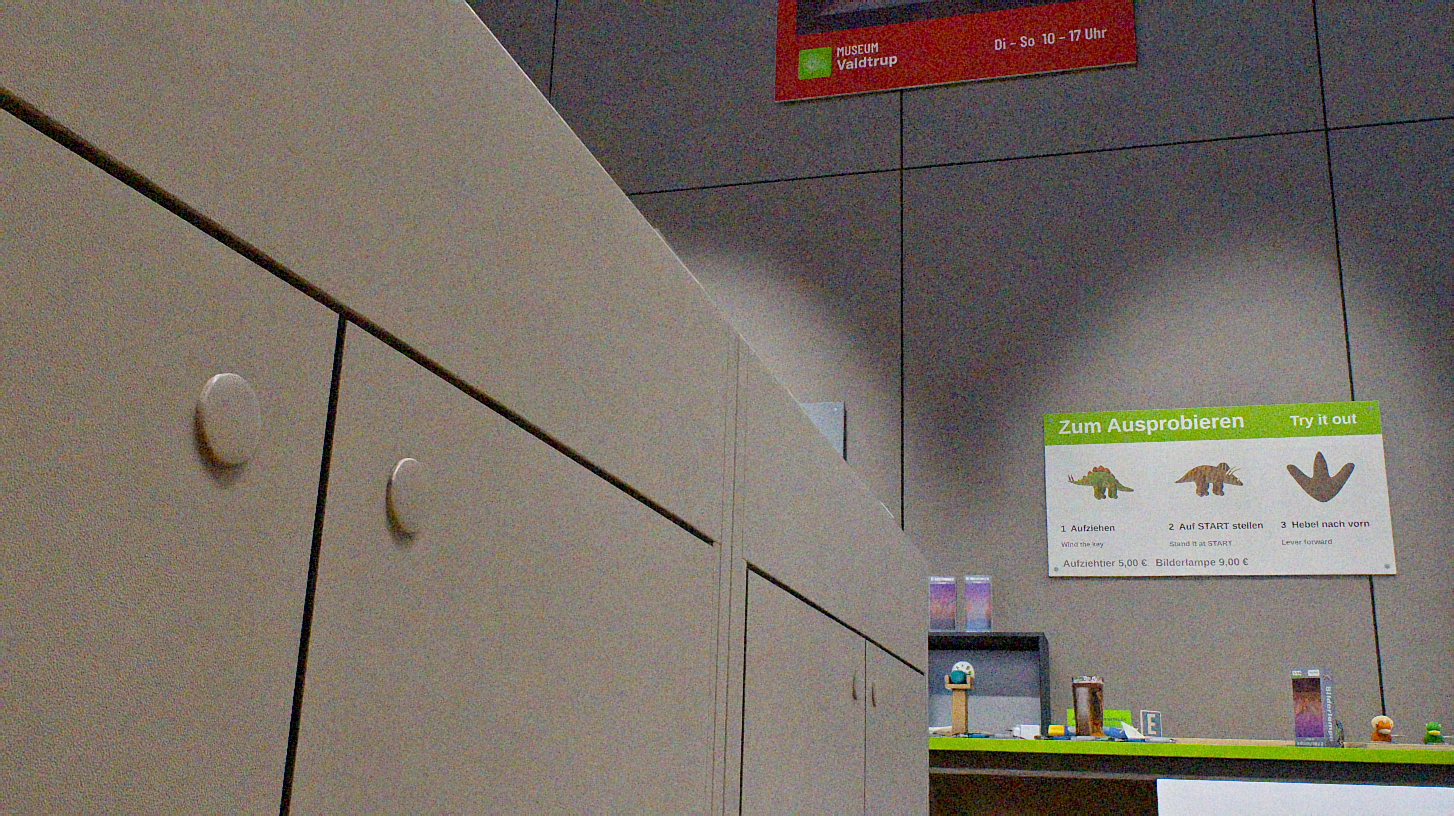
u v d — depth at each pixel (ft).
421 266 1.482
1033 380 12.502
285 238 1.236
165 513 1.053
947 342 12.841
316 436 1.257
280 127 1.237
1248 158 12.499
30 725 0.914
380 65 1.416
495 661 1.602
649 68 14.664
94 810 0.967
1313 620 11.262
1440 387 11.479
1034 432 12.366
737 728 2.627
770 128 14.030
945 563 12.269
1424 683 10.899
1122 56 13.007
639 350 2.166
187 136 1.109
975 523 12.291
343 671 1.284
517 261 1.727
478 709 1.554
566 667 1.811
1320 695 9.150
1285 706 11.144
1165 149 12.751
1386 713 10.918
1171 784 6.028
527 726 1.682
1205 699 11.332
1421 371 11.558
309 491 1.242
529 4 15.369
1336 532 11.379
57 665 0.939
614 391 2.048
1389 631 11.076
